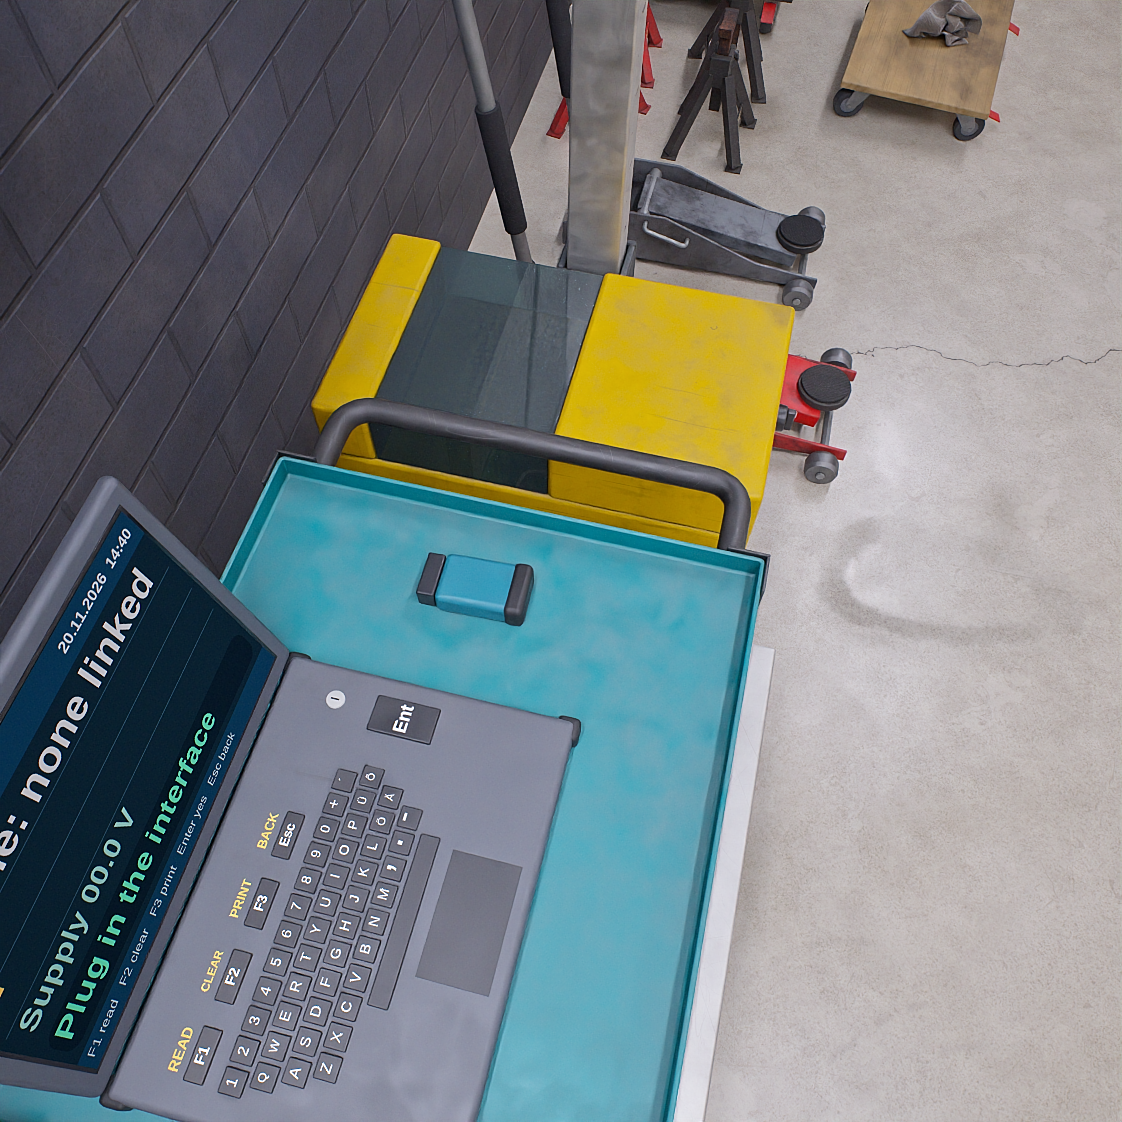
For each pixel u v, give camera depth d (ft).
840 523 6.518
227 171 4.003
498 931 2.260
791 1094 4.837
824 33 9.275
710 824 2.472
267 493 2.878
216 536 4.602
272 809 2.396
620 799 2.502
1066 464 6.784
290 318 4.877
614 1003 2.263
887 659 6.024
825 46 9.172
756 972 5.116
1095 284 7.658
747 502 2.925
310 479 2.983
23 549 3.262
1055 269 7.736
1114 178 8.288
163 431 3.953
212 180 3.908
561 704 2.630
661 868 2.417
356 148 5.219
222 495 4.573
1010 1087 4.864
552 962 2.305
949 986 5.094
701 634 2.739
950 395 7.079
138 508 2.030
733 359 3.896
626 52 3.344
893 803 5.574
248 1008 2.165
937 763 5.696
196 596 2.212
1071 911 5.290
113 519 1.966
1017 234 7.930
